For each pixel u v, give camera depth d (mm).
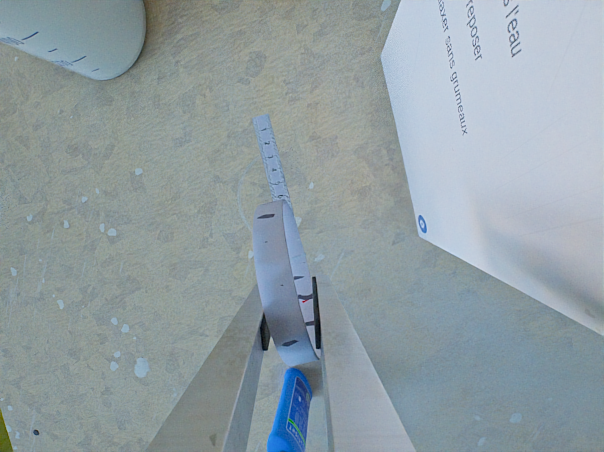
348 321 76
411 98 135
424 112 124
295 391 194
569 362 186
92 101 203
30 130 215
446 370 200
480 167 90
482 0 70
